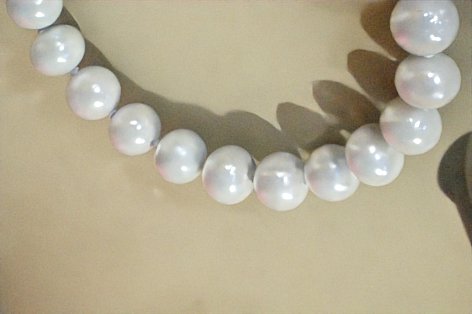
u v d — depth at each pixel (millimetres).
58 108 172
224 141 160
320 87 146
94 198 181
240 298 178
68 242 191
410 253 155
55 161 180
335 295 167
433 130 135
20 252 199
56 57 155
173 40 153
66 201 184
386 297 162
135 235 181
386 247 157
